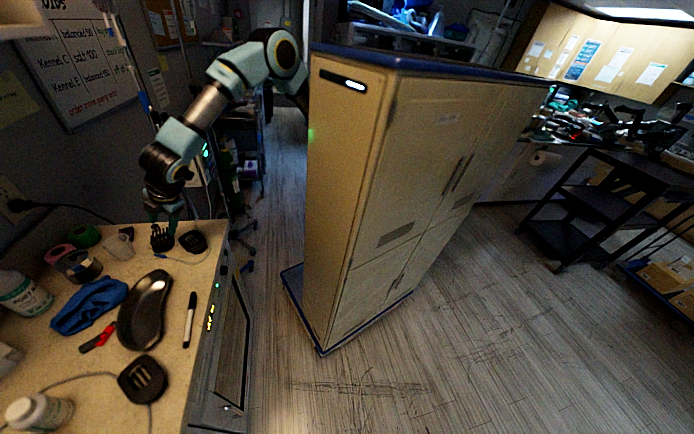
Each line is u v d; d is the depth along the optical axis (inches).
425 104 13.96
